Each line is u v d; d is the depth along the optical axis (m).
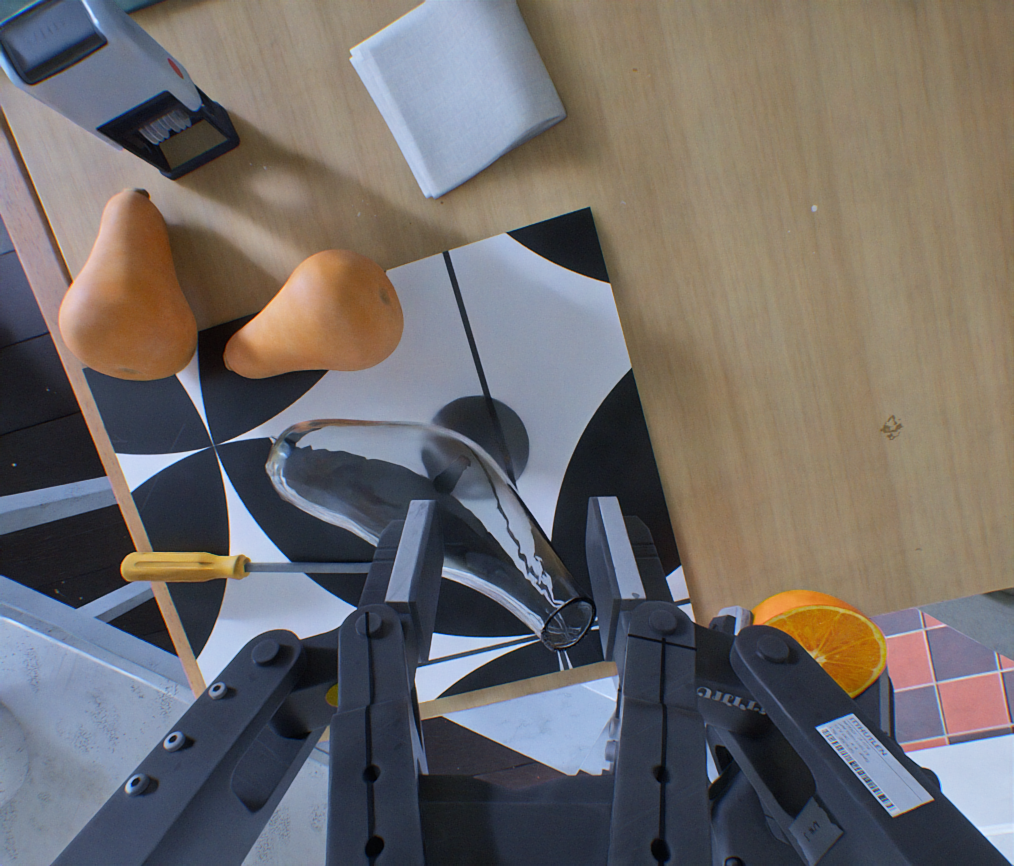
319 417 0.331
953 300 0.301
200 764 0.076
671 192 0.301
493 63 0.283
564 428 0.322
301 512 0.341
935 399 0.310
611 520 0.122
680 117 0.295
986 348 0.304
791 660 0.087
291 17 0.299
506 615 0.343
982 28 0.280
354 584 0.346
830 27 0.284
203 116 0.280
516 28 0.282
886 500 0.320
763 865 0.216
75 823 0.501
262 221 0.318
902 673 1.261
